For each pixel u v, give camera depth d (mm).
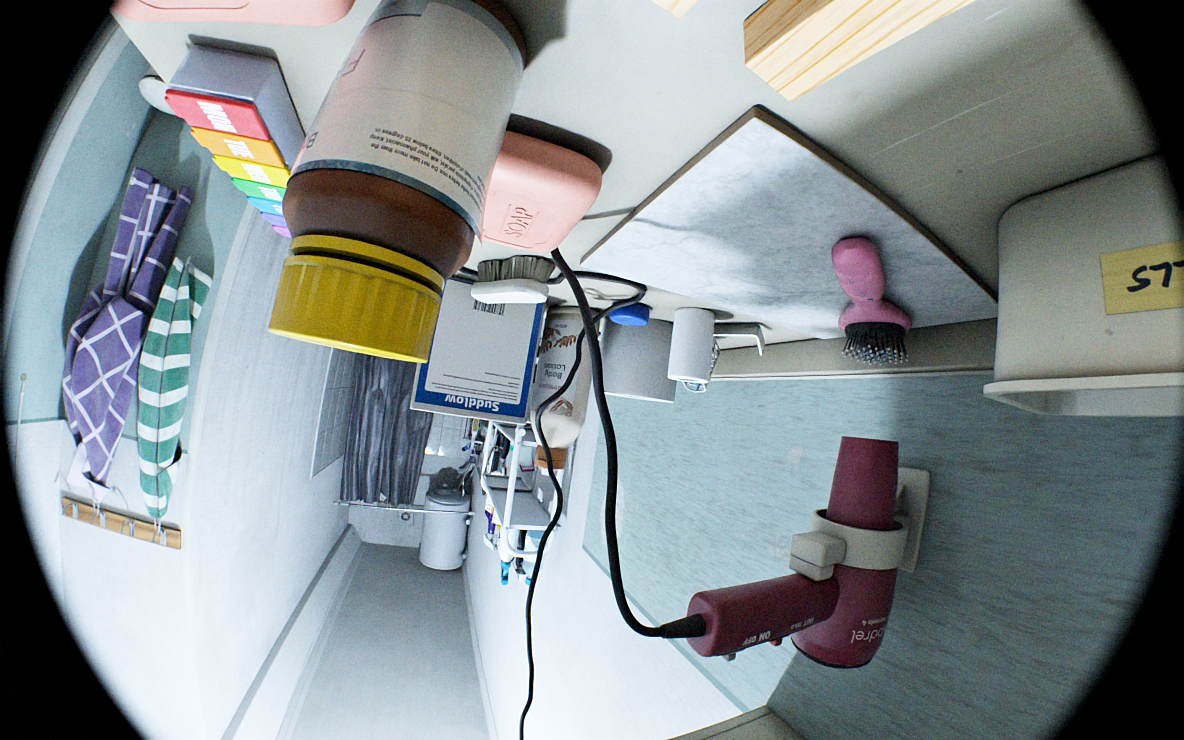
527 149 149
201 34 86
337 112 71
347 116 71
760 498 481
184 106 95
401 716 1451
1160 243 61
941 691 210
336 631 1966
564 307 469
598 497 952
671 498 669
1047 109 74
